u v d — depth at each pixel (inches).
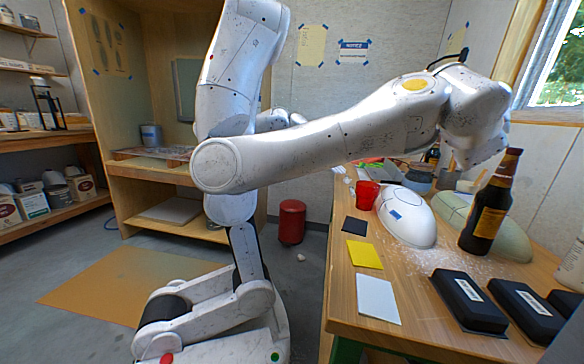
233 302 30.11
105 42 60.56
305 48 67.35
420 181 35.03
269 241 79.48
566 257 18.39
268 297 31.64
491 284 16.79
